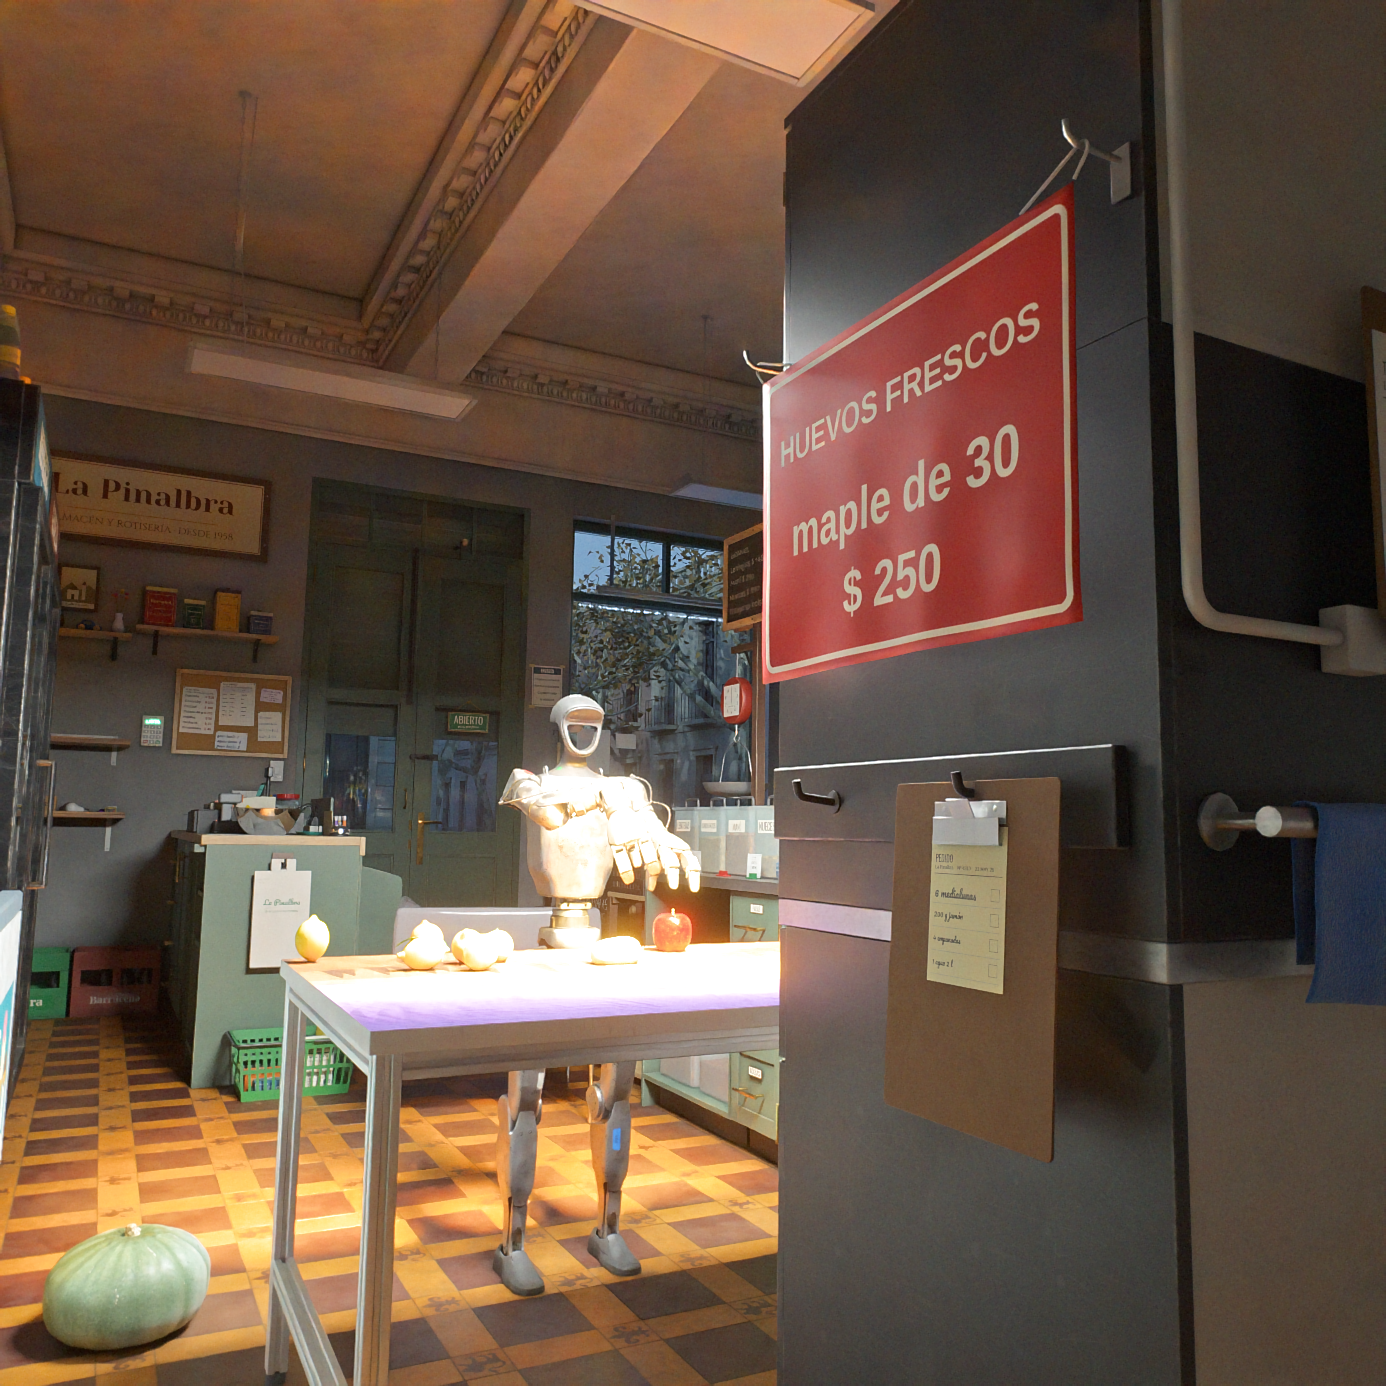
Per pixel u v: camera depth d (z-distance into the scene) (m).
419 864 7.002
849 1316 1.283
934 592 1.154
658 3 2.701
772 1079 3.386
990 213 1.195
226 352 4.745
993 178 1.195
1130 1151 0.956
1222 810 0.976
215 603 6.492
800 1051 1.407
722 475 8.264
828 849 1.382
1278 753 1.024
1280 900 1.006
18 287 6.277
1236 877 0.983
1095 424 1.045
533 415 7.632
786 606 1.412
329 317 6.907
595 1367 2.133
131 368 6.522
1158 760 0.957
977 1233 1.111
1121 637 1.001
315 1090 4.220
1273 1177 0.974
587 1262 2.646
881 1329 1.231
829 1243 1.326
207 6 4.496
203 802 6.478
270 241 6.310
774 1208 3.046
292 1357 2.153
